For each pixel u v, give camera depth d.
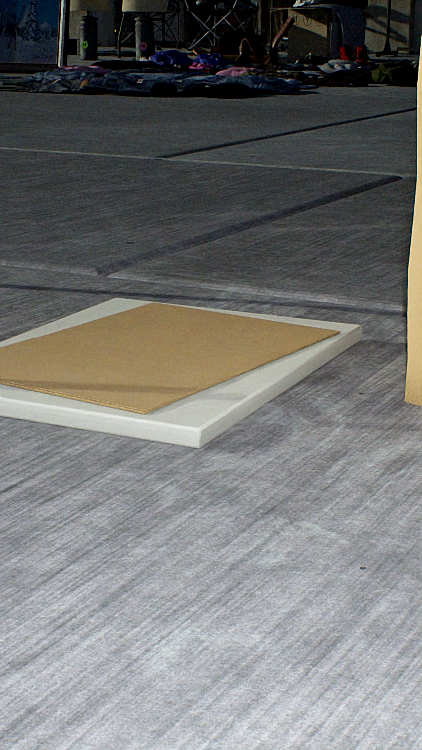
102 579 1.008
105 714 0.816
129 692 0.842
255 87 6.782
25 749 0.776
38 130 4.701
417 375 1.453
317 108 5.848
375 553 1.060
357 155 3.966
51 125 4.905
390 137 4.536
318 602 0.972
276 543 1.079
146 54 10.713
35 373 1.479
